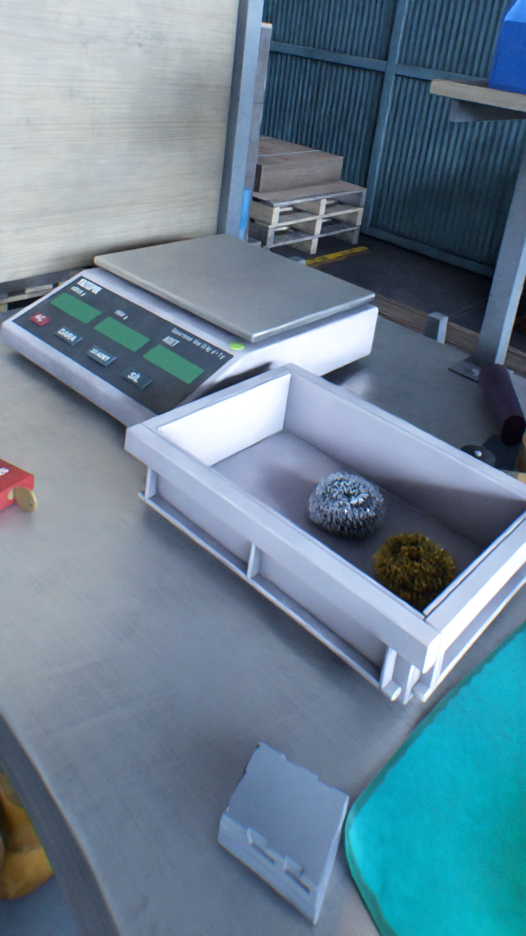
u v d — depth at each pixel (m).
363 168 4.218
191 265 0.927
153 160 1.069
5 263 0.946
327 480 0.643
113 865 0.404
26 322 0.847
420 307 3.305
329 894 0.403
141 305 0.841
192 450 0.664
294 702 0.482
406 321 1.232
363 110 4.158
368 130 4.153
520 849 0.433
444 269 3.884
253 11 1.097
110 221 1.046
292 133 4.517
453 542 0.636
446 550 0.584
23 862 0.933
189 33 1.049
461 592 0.490
